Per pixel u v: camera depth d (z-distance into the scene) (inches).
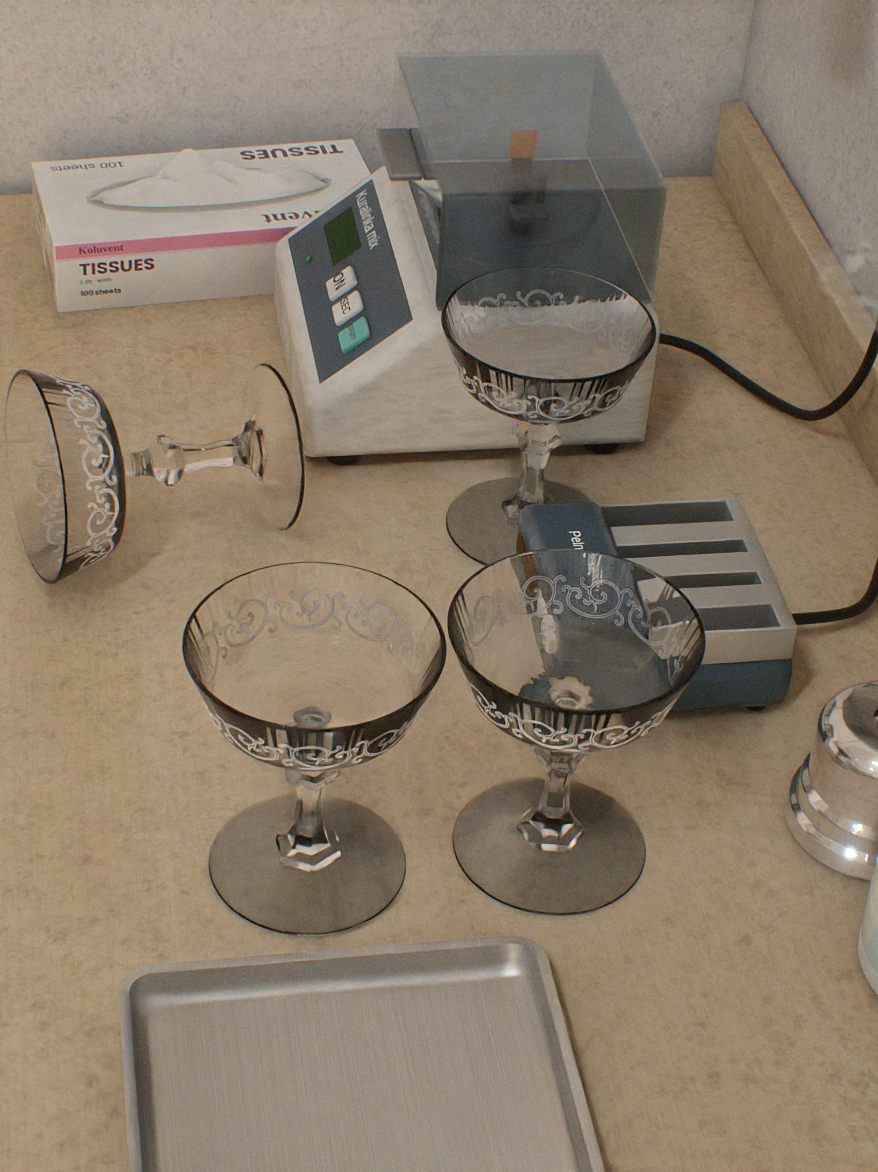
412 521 51.88
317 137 64.12
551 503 48.41
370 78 63.25
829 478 54.23
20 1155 37.41
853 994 41.30
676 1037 40.24
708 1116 38.90
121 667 47.25
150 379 55.85
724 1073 39.66
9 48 60.96
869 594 49.94
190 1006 39.93
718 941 42.13
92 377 55.77
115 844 43.18
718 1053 40.01
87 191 59.09
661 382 57.13
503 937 40.83
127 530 50.97
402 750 45.75
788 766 46.06
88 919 41.63
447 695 47.17
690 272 61.56
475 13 62.54
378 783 44.95
